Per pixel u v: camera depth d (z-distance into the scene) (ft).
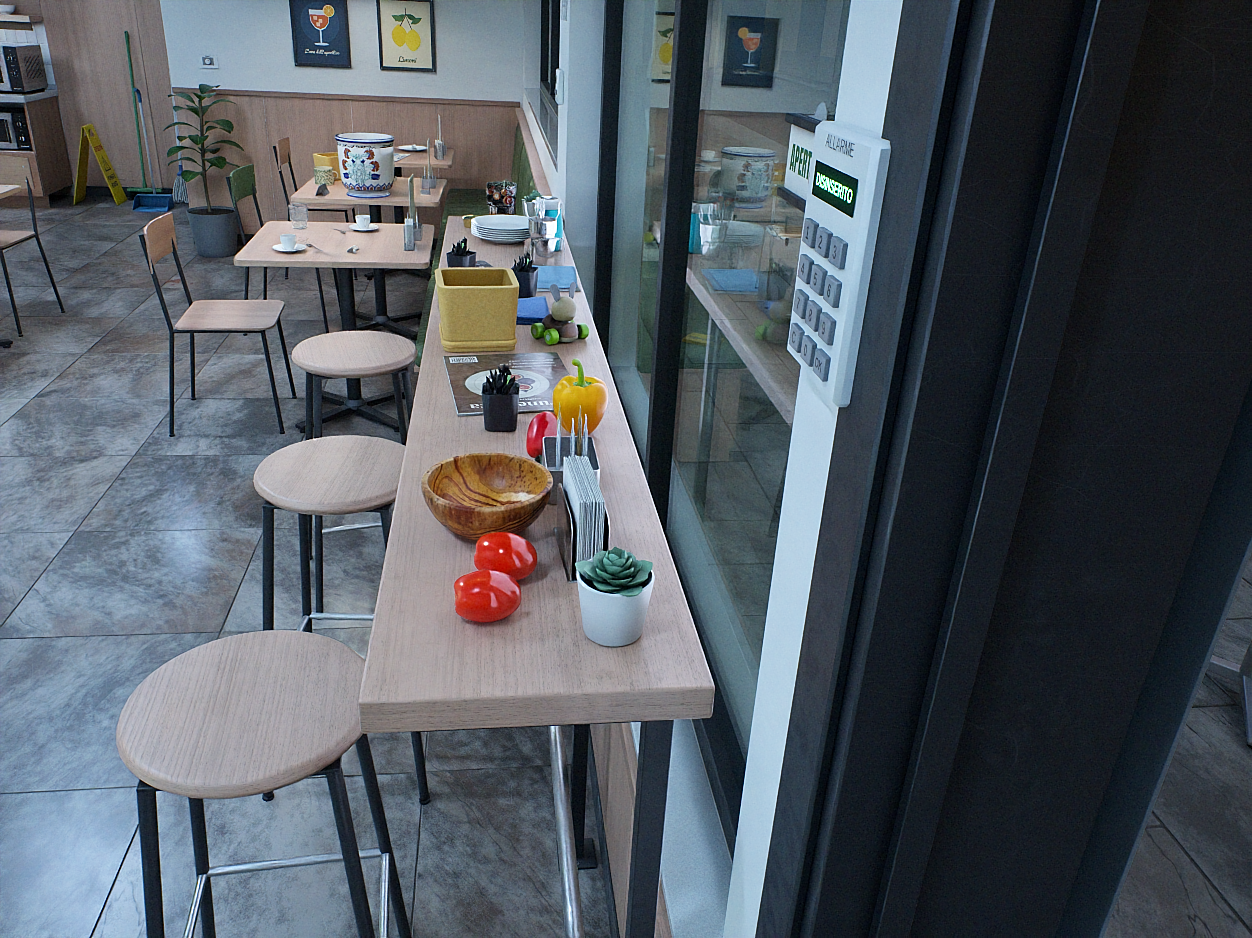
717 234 26.240
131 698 4.348
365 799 7.155
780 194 3.585
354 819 6.976
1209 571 2.353
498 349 5.918
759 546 10.875
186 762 4.014
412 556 3.700
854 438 1.950
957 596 1.912
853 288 1.874
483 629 3.292
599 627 3.198
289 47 20.761
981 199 1.601
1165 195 1.639
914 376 1.746
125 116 25.874
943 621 1.969
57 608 9.129
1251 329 1.774
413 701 2.950
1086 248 1.663
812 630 2.220
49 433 12.627
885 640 1.986
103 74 25.376
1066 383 1.774
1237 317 1.759
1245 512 2.239
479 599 3.226
